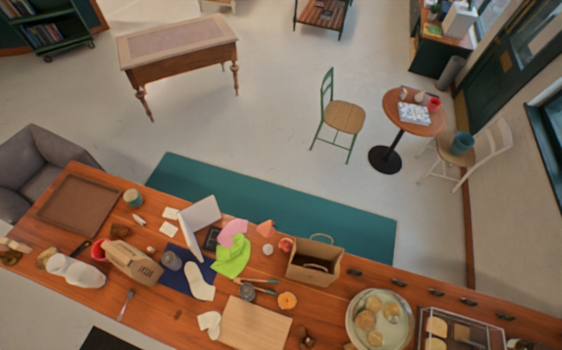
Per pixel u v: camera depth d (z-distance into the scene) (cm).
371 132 295.1
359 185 257.5
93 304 111.0
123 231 123.9
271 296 117.0
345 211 241.9
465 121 288.3
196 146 276.5
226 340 105.1
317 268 124.2
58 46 344.1
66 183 143.4
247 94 321.0
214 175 257.8
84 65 351.7
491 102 245.1
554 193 152.0
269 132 289.3
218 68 348.2
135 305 112.0
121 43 246.0
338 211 241.7
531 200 168.5
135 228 131.4
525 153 185.0
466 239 227.6
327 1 432.7
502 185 200.3
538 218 159.5
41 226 129.3
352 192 253.2
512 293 162.2
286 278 121.5
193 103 310.8
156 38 250.8
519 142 193.9
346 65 361.9
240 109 306.8
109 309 110.4
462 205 249.0
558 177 157.4
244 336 106.2
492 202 207.0
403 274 123.2
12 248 122.6
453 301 116.3
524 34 250.3
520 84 208.1
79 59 359.4
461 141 224.5
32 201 184.1
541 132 179.3
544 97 187.8
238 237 128.5
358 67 360.9
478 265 201.8
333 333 109.2
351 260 126.7
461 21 302.5
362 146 283.7
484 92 262.9
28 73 339.9
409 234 231.7
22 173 187.3
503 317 111.3
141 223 131.1
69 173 144.6
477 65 290.0
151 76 246.6
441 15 337.4
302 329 104.6
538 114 190.0
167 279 118.7
